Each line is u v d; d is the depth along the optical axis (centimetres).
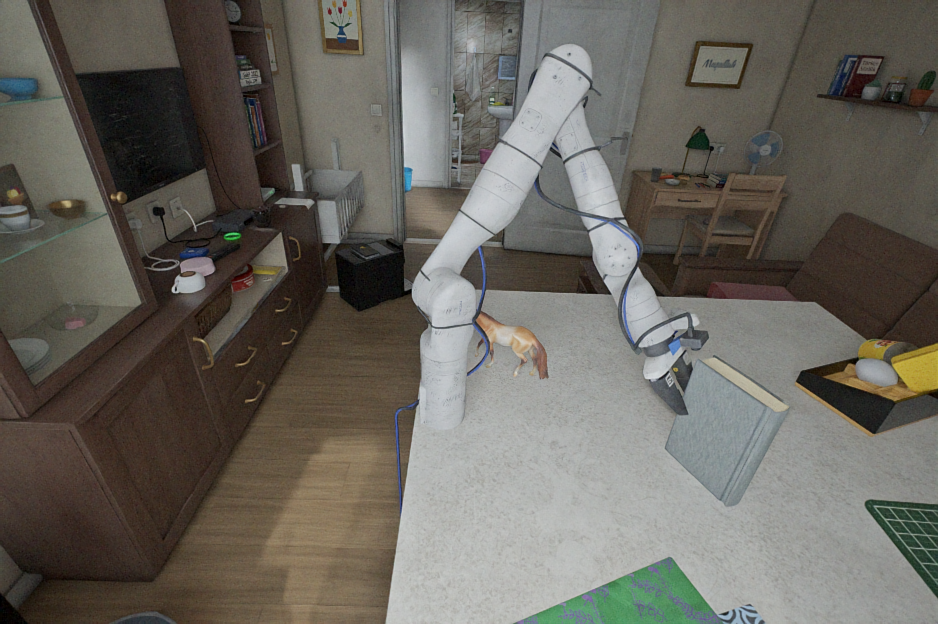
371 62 338.3
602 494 79.2
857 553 71.7
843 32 293.1
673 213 393.6
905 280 195.6
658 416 97.1
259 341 210.1
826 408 101.8
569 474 82.7
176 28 201.9
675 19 324.5
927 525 76.4
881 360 100.3
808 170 318.6
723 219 367.9
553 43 324.3
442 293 74.7
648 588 65.4
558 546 70.5
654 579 66.6
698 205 339.0
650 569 67.8
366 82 345.1
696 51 332.5
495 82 666.0
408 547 69.3
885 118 261.3
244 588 147.9
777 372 112.8
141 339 138.9
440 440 88.4
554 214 386.3
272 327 224.1
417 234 431.5
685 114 356.7
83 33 156.5
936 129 232.7
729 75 340.9
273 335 225.7
